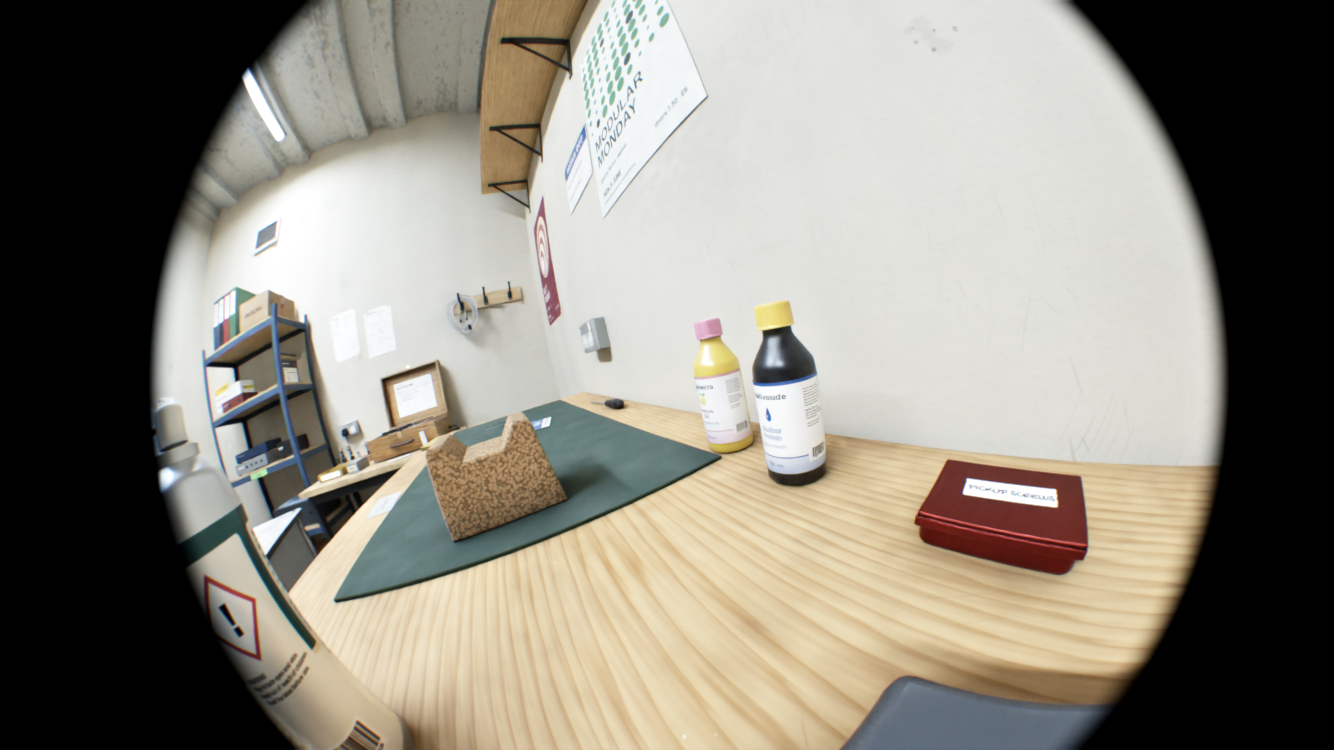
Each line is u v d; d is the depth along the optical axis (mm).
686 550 170
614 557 173
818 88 188
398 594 119
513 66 607
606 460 344
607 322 785
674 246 454
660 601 130
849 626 88
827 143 211
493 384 1653
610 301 731
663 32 290
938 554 102
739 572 141
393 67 520
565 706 68
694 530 189
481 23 610
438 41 582
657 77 345
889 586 99
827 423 312
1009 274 129
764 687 72
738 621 109
